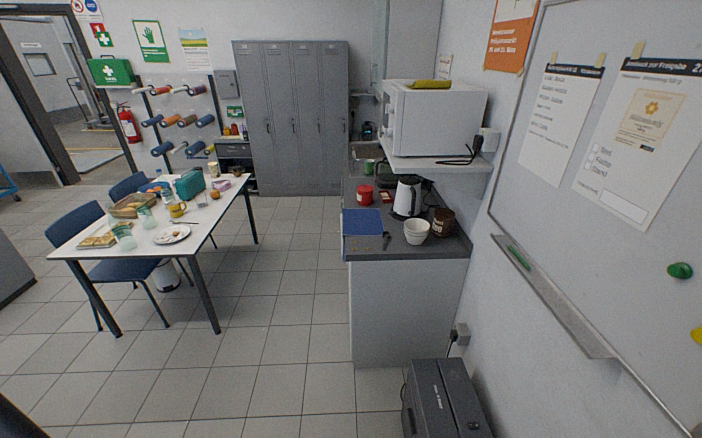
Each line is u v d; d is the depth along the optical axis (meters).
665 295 0.530
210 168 2.502
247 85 3.171
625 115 0.596
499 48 1.089
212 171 2.515
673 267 0.500
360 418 1.562
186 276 2.363
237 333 2.025
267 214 3.473
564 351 0.801
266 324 2.092
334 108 3.332
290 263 2.684
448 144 1.205
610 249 0.638
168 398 1.649
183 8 3.205
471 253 1.375
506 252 0.934
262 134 3.446
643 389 0.567
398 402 1.633
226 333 2.025
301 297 2.319
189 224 1.876
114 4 3.162
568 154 0.749
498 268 1.136
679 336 0.509
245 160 4.105
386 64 1.846
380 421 1.550
